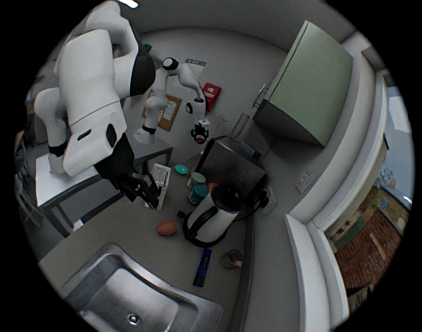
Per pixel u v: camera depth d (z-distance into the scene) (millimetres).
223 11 338
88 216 527
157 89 636
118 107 102
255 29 491
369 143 131
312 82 229
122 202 349
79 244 117
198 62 906
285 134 649
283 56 646
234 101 989
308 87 244
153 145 862
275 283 178
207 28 674
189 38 779
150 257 251
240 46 727
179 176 691
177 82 1047
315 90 237
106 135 74
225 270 317
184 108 1141
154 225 357
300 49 182
